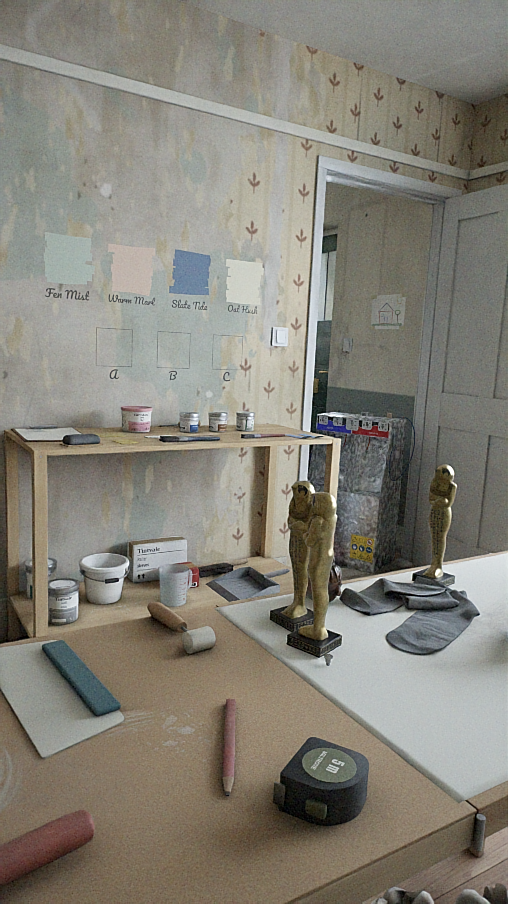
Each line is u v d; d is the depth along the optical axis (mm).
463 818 618
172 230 2611
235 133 2682
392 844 578
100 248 2474
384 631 1024
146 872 534
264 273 2862
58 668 845
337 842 577
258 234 2815
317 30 2650
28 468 2471
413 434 3671
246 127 2703
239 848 564
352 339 4260
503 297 3027
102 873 531
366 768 623
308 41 2747
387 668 902
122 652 913
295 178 2864
